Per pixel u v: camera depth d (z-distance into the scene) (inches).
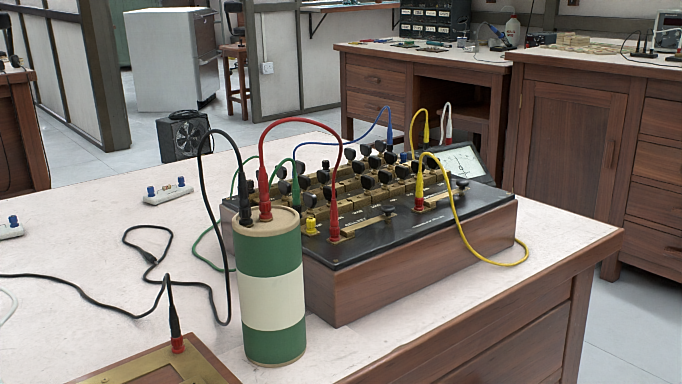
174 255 32.78
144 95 206.31
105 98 157.58
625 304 84.43
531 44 111.98
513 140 98.02
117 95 159.36
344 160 48.46
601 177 87.26
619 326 79.34
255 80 185.01
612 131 84.17
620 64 79.85
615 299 85.74
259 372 23.06
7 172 81.00
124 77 279.97
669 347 74.78
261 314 22.33
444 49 116.36
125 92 244.28
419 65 113.83
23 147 79.02
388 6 195.78
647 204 82.70
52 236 35.52
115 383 21.28
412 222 28.66
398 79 119.19
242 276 22.13
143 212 38.79
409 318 26.39
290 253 21.82
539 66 91.03
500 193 32.08
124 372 21.85
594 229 34.84
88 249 33.73
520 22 121.51
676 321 80.16
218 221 36.47
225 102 221.32
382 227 28.18
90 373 21.99
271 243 21.25
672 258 81.77
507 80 100.09
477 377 30.76
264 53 184.91
